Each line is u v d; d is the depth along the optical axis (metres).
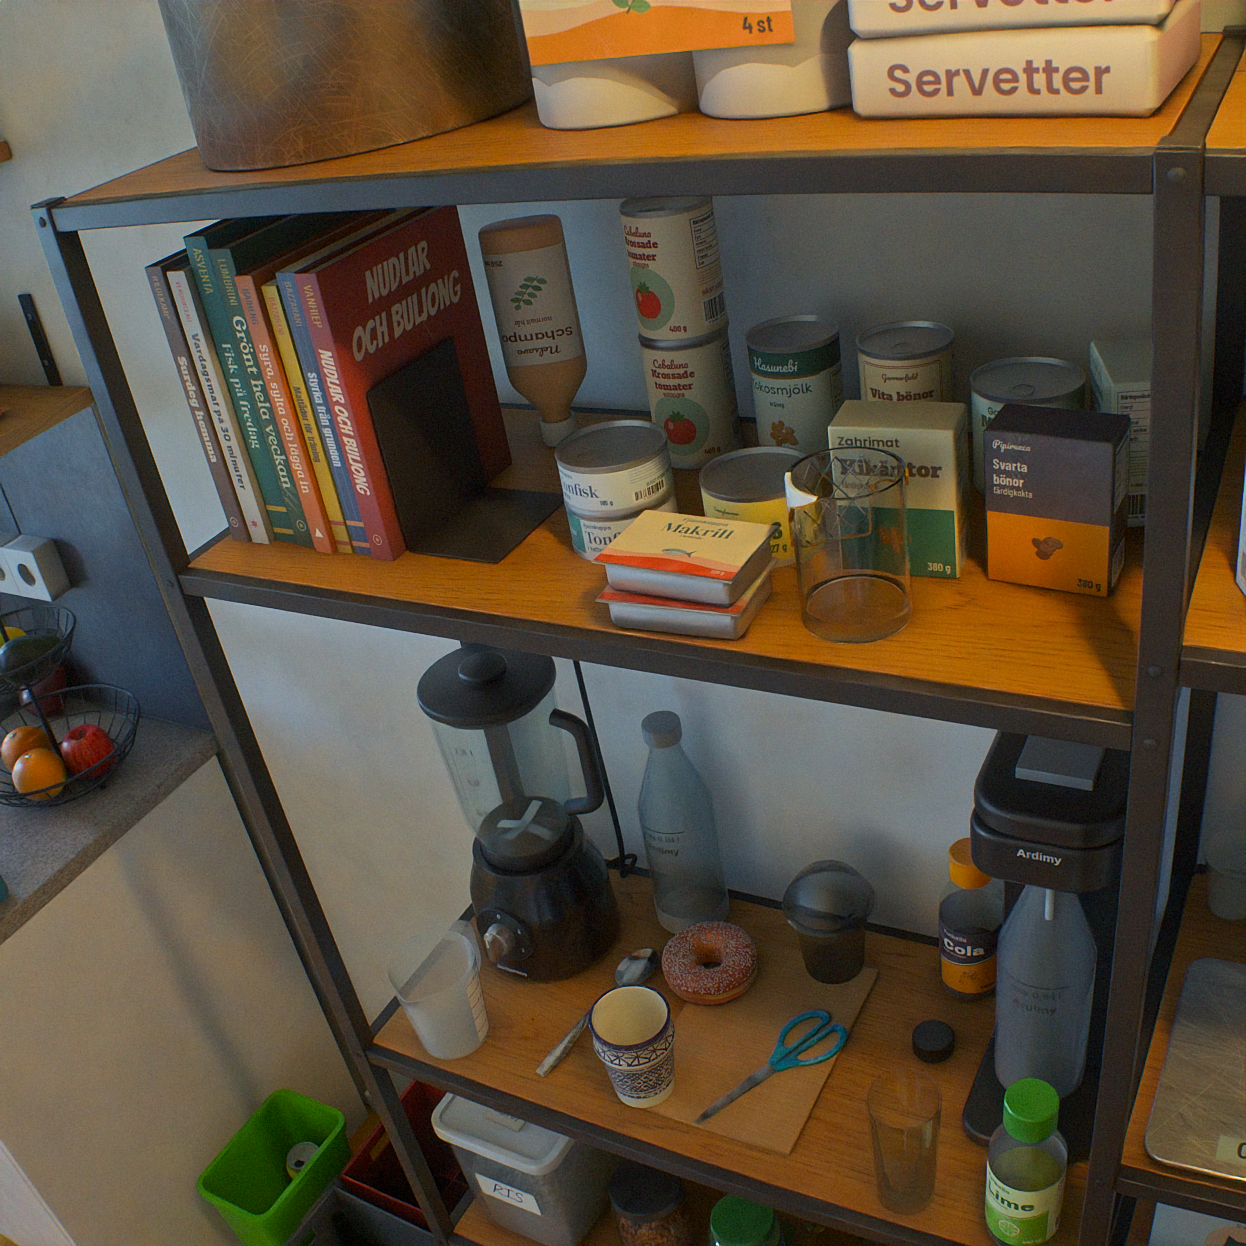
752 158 0.649
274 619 1.713
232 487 1.089
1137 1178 0.916
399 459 1.017
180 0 0.827
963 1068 1.246
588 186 0.702
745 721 1.397
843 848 1.427
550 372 1.135
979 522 0.938
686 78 0.779
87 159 1.431
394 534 1.033
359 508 1.023
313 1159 1.942
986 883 1.244
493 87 0.879
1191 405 0.602
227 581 1.059
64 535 1.846
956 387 1.077
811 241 1.071
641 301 1.037
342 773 1.827
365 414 0.984
